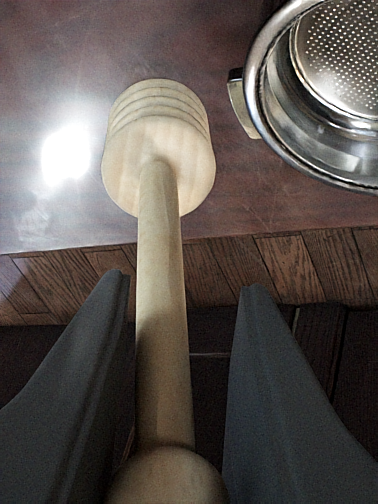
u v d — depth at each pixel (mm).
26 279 1459
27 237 281
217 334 1318
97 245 274
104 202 257
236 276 1292
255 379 76
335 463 63
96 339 78
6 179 261
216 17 195
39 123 238
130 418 1311
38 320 1550
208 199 243
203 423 1213
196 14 196
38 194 263
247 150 225
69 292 1451
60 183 256
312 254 1205
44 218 271
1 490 56
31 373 1475
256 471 71
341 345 1228
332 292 1257
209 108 217
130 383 1364
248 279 1289
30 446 62
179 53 206
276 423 68
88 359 74
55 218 269
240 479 79
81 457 62
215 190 240
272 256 1233
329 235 1166
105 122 231
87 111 230
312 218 237
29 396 68
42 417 65
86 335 78
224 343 1299
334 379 1184
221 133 222
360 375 1167
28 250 287
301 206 235
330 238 1170
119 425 1309
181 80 212
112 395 81
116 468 1250
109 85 220
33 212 270
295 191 231
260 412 72
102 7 201
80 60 216
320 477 61
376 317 1228
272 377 75
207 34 199
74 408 67
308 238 1182
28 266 1426
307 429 67
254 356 79
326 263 1212
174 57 207
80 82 222
